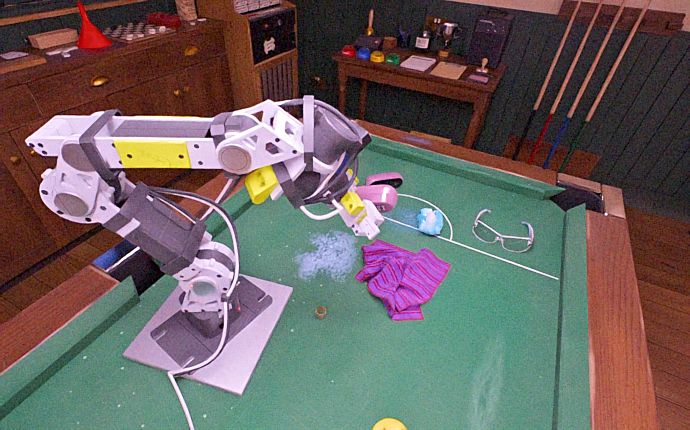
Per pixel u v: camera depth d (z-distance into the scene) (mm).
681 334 1669
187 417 593
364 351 701
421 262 854
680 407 1412
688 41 1845
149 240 533
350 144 460
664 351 1598
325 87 3005
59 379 636
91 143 420
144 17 2133
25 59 1480
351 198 537
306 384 647
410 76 2157
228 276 614
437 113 2682
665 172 2217
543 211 1066
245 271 843
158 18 2014
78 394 618
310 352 695
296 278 833
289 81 2937
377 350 703
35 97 1492
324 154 463
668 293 1854
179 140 436
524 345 725
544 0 2027
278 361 678
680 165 2162
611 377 639
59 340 651
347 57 2233
